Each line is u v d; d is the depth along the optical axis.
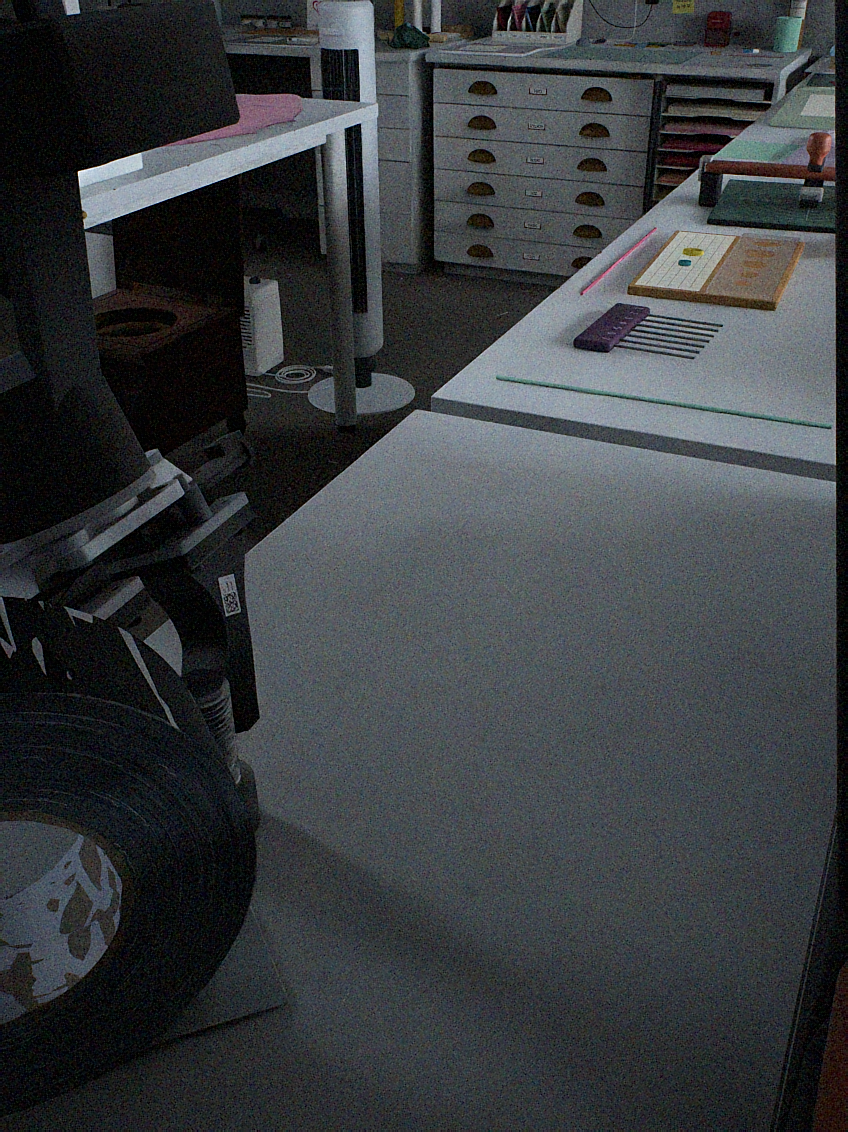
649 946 0.366
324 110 2.483
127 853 0.291
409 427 0.725
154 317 2.722
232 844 0.306
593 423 0.729
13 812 0.270
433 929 0.373
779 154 1.476
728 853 0.401
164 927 0.309
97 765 0.274
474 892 0.386
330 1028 0.340
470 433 0.717
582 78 3.577
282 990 0.351
